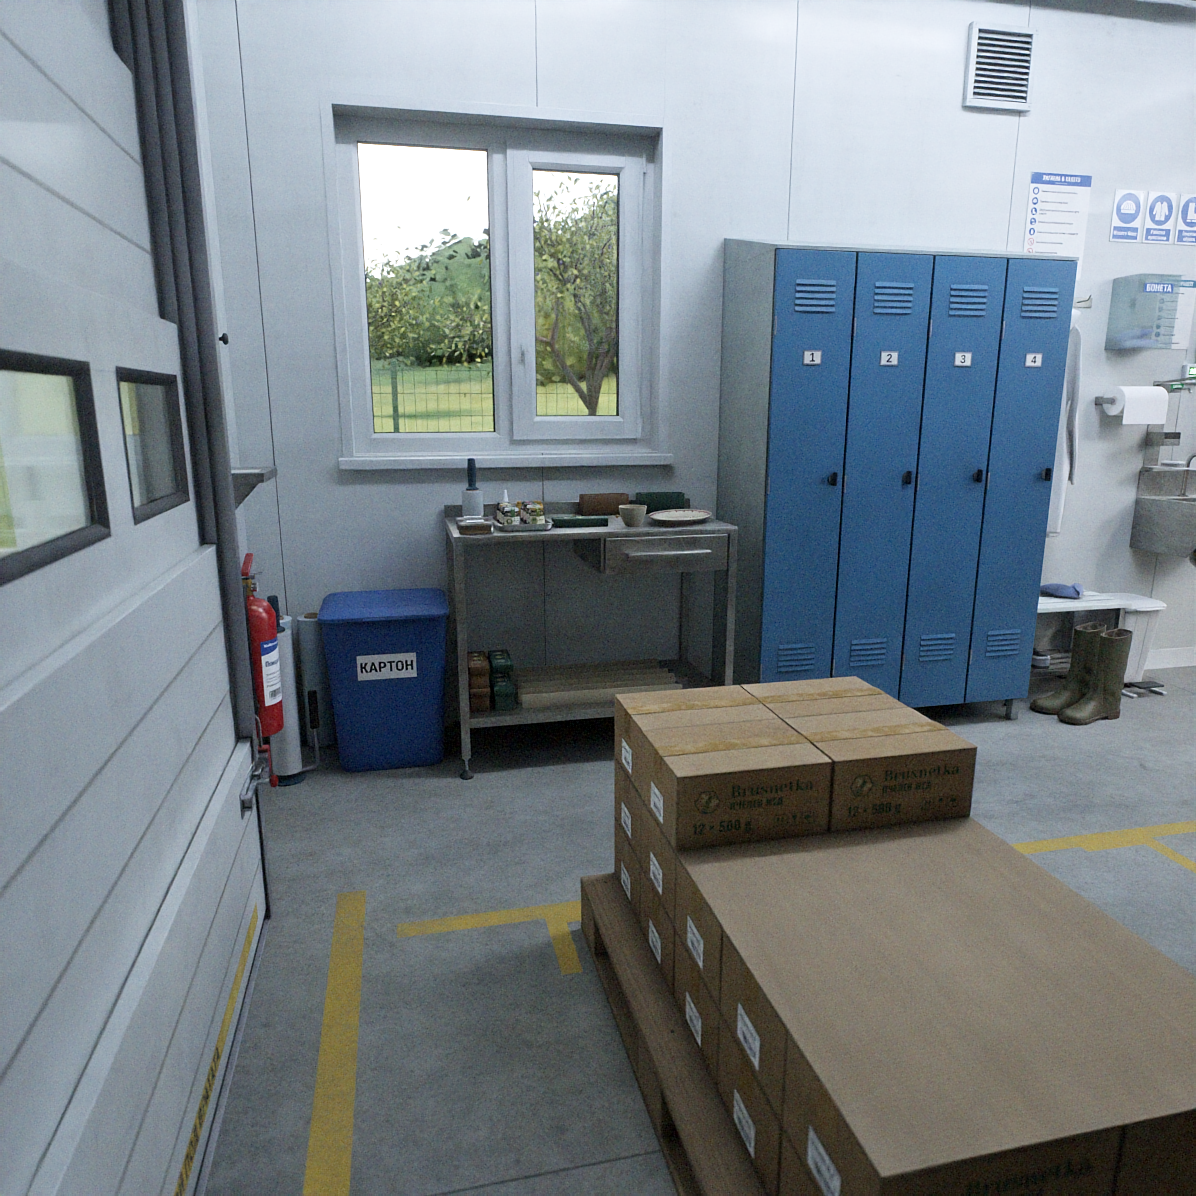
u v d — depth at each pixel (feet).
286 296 9.996
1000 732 11.282
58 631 3.727
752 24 10.500
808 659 10.709
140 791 4.382
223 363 9.622
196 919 4.919
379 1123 5.134
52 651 3.653
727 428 11.188
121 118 5.404
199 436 6.372
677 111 10.524
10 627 3.276
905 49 10.982
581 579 11.544
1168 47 11.780
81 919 3.533
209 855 5.306
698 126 10.617
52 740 3.340
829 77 10.845
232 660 6.776
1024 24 11.259
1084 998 3.975
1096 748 10.748
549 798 9.400
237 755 6.562
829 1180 3.458
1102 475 13.038
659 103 10.457
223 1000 5.473
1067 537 13.139
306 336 10.137
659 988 5.609
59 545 3.816
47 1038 3.158
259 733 7.062
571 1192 4.681
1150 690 12.885
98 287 4.807
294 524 10.565
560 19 10.012
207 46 9.294
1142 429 13.021
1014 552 11.047
